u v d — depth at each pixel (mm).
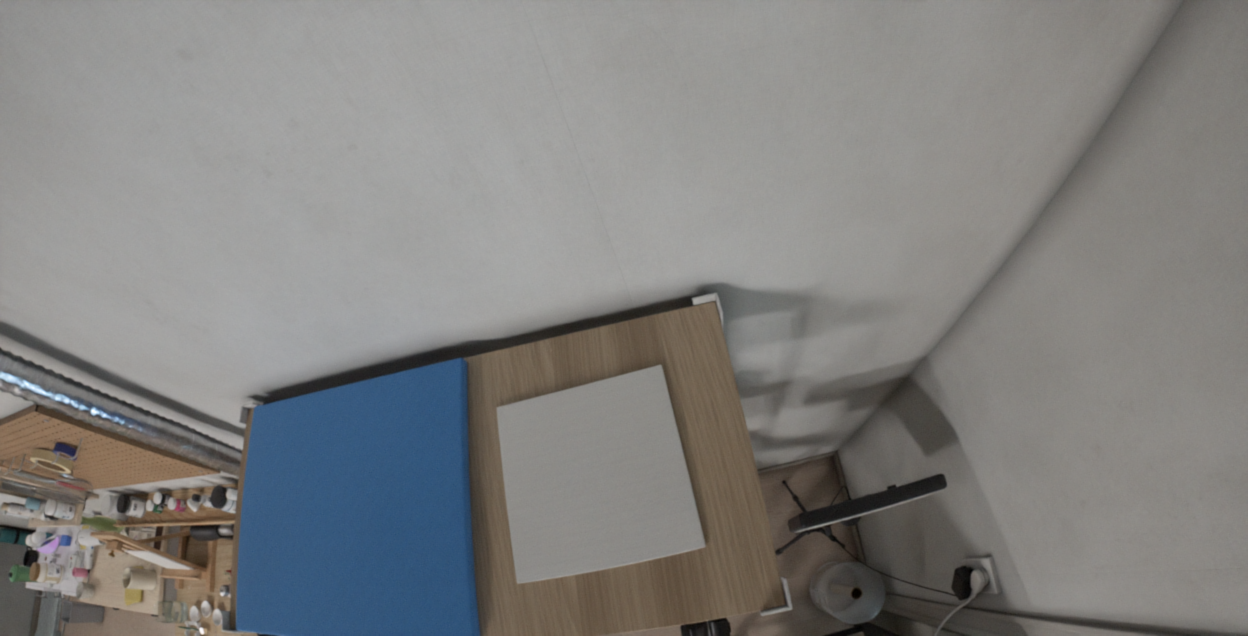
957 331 794
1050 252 506
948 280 640
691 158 381
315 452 555
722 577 427
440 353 610
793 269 556
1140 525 383
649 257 496
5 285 302
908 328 781
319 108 274
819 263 551
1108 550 437
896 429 1167
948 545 925
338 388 591
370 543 488
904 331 790
